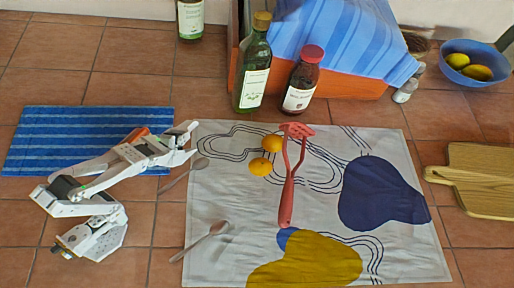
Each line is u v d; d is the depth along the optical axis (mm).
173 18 1068
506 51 2387
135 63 959
